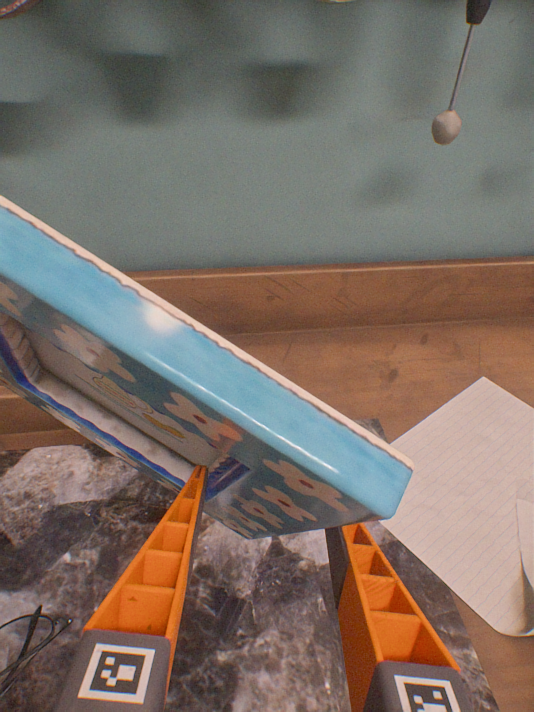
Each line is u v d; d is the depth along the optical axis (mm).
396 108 467
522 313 627
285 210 513
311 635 352
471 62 452
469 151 504
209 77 427
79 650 126
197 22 401
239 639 347
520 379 551
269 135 464
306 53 427
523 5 430
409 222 544
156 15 394
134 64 413
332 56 432
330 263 560
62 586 366
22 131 431
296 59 429
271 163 481
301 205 512
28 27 387
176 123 446
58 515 406
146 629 152
